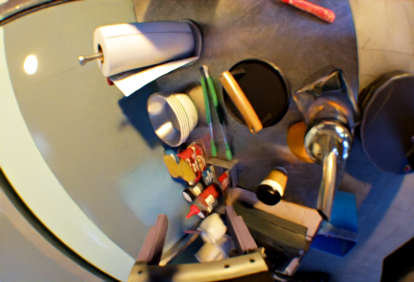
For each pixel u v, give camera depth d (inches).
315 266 62.76
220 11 10.24
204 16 11.41
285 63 9.63
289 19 7.49
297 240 14.06
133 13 59.10
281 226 16.39
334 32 5.99
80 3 12.33
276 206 17.84
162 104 20.95
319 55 7.60
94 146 120.72
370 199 30.31
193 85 17.39
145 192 34.17
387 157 18.18
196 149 21.84
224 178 18.90
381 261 28.28
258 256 3.88
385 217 26.47
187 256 46.98
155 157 42.33
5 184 8.97
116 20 71.80
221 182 18.57
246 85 12.66
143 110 106.68
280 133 13.09
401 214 21.00
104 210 132.66
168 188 37.32
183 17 12.77
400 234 21.02
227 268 3.64
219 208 28.78
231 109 15.22
